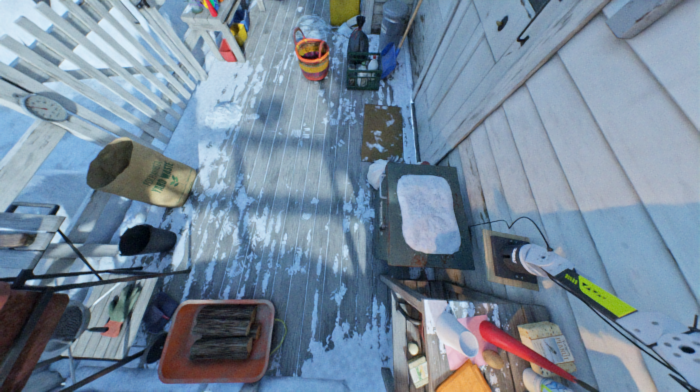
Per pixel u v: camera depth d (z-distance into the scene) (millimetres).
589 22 495
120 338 931
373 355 1111
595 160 467
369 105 1829
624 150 417
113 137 1177
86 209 1091
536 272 496
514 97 712
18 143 866
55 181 1074
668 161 360
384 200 1037
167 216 1378
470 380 475
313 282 1246
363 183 1527
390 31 1911
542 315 541
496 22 782
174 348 1037
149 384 995
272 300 1201
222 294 1204
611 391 417
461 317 533
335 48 2147
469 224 932
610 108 444
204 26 1661
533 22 646
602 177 453
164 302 1158
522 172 666
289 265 1281
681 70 350
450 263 769
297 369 1077
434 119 1401
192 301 1087
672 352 229
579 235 493
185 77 1662
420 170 927
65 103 976
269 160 1579
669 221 354
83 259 754
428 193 851
